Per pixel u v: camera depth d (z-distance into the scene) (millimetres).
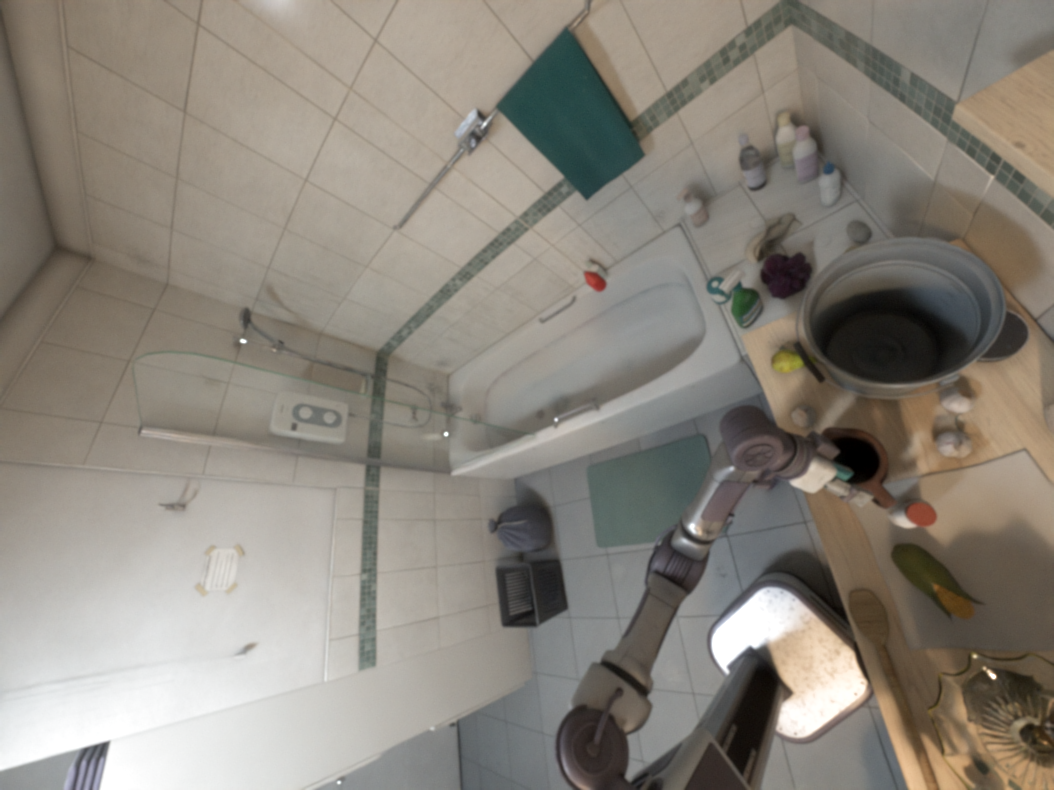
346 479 1568
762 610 1100
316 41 708
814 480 435
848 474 495
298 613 1216
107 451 959
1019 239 478
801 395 751
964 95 448
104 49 623
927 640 509
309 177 1003
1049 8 297
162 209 981
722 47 831
